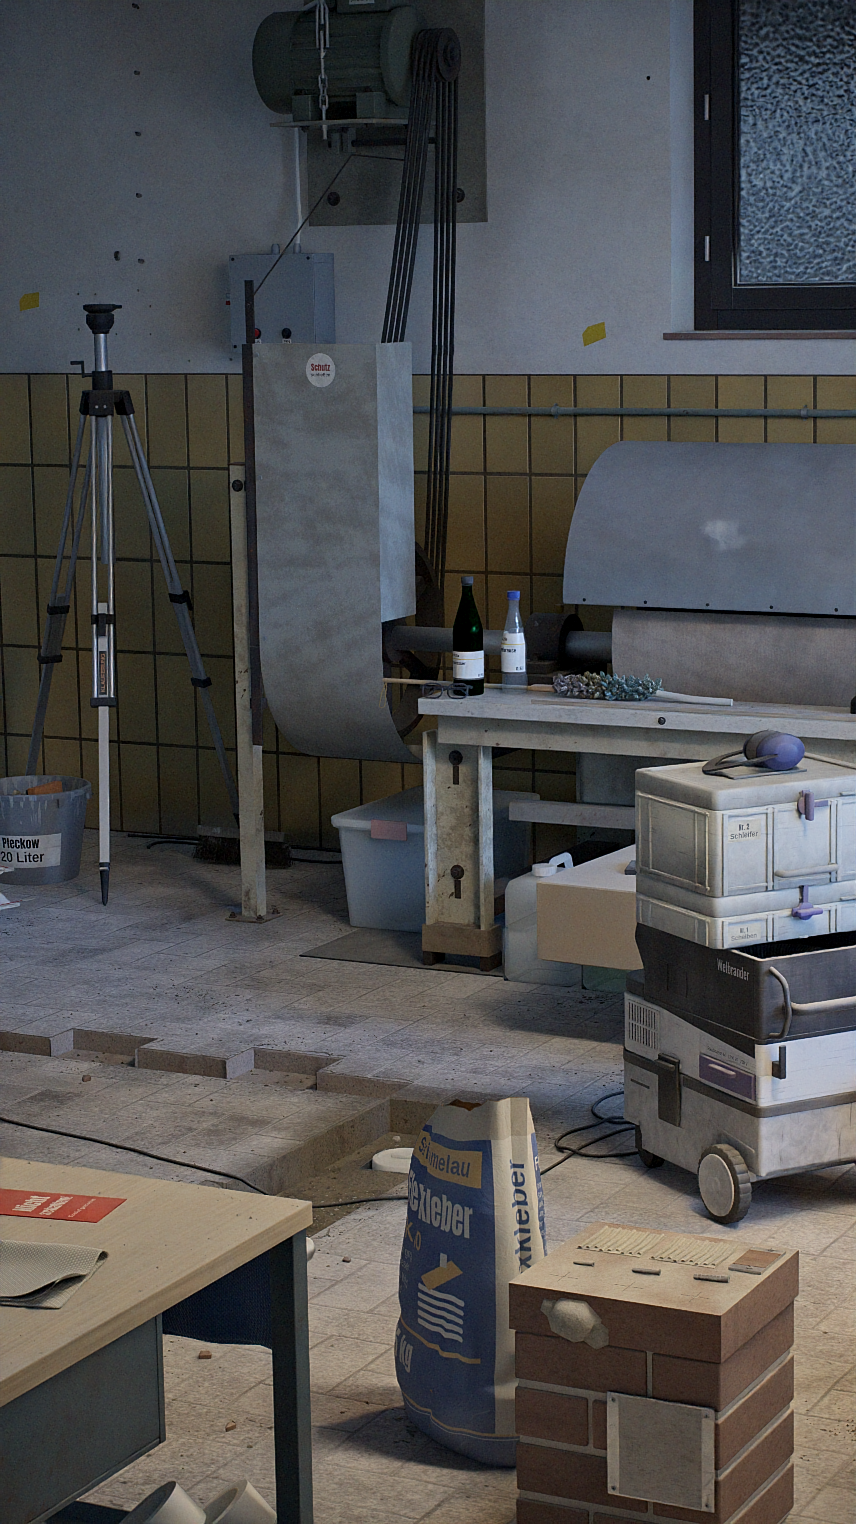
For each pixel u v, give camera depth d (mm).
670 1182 5972
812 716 7152
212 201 9251
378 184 8967
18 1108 6578
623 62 8563
